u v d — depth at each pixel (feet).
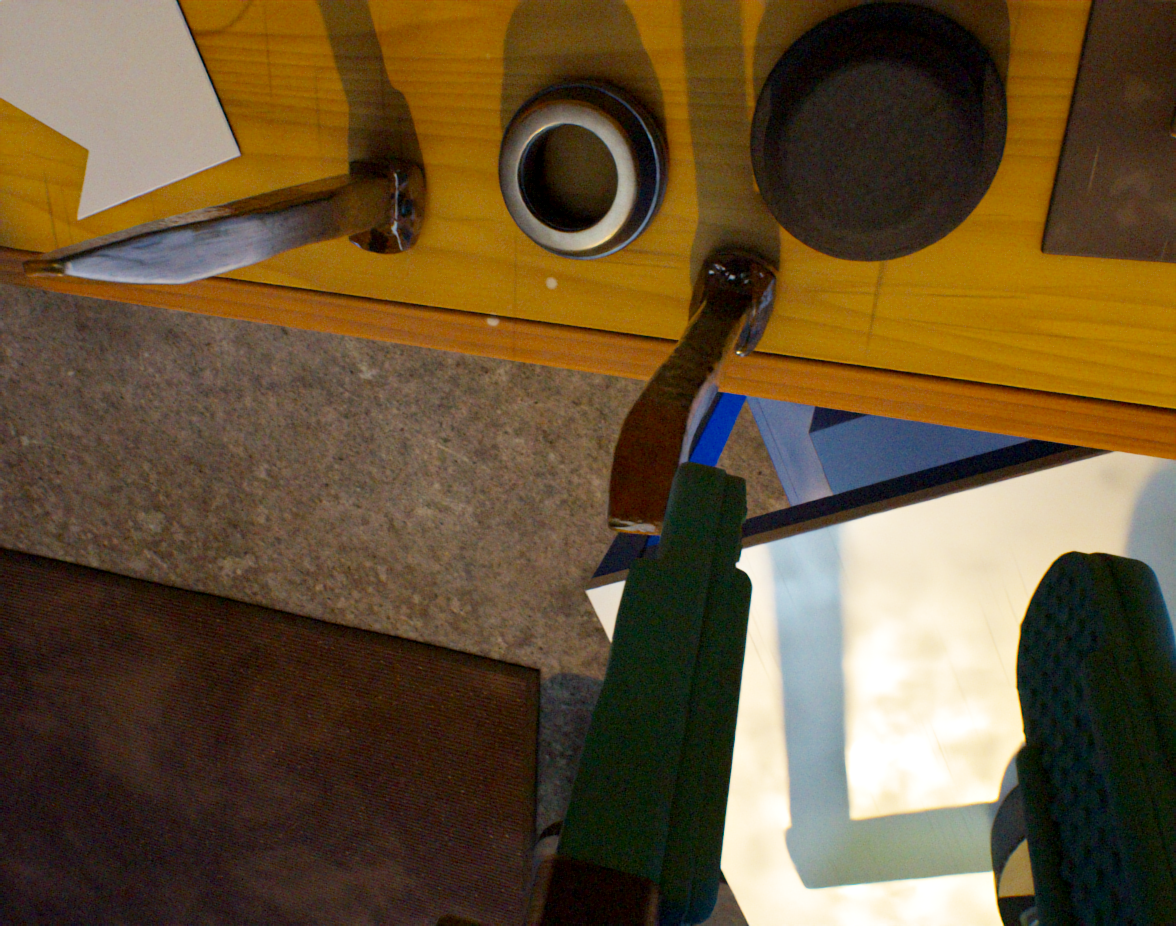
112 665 6.376
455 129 1.188
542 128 1.068
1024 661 0.500
